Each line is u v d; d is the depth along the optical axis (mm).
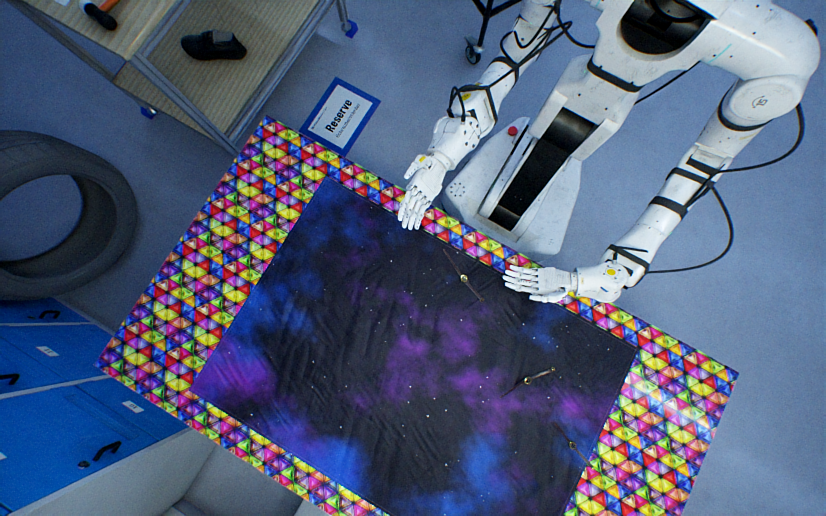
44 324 1381
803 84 558
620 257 869
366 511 901
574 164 1434
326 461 918
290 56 1648
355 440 926
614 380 952
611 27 629
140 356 958
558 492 909
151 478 1175
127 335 966
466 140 768
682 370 958
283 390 945
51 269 1611
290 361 956
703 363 961
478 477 913
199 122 1378
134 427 1126
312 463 917
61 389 1107
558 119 971
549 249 1379
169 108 1590
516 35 833
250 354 959
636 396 947
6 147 1189
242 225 1015
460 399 943
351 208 1024
